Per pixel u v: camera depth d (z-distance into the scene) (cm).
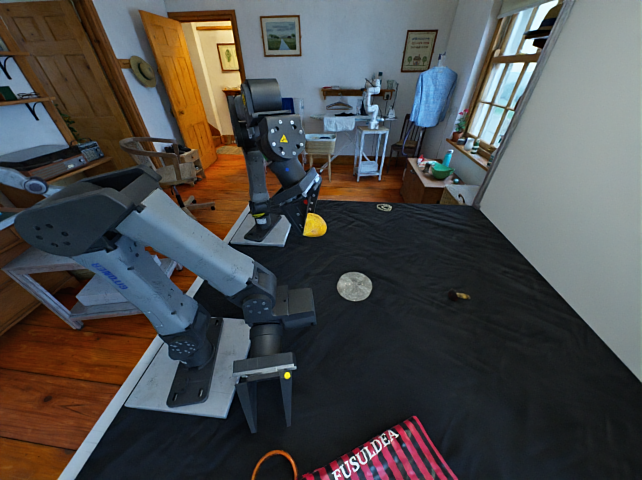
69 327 156.7
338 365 50.2
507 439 39.9
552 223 68.8
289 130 34.6
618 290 51.7
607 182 54.9
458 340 54.6
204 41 436.2
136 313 152.5
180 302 39.0
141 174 28.1
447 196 193.0
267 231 87.5
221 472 36.8
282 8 300.6
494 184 95.6
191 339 40.3
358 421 42.2
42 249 24.8
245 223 93.9
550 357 51.2
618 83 53.3
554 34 68.7
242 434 40.7
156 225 26.5
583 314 58.8
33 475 98.6
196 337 41.0
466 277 71.0
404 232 90.6
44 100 178.2
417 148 329.3
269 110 39.3
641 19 49.3
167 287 36.7
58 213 22.6
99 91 259.8
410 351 52.6
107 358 139.8
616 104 53.6
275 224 92.3
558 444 39.2
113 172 28.0
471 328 57.1
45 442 107.7
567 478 35.9
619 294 51.4
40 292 131.7
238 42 325.8
